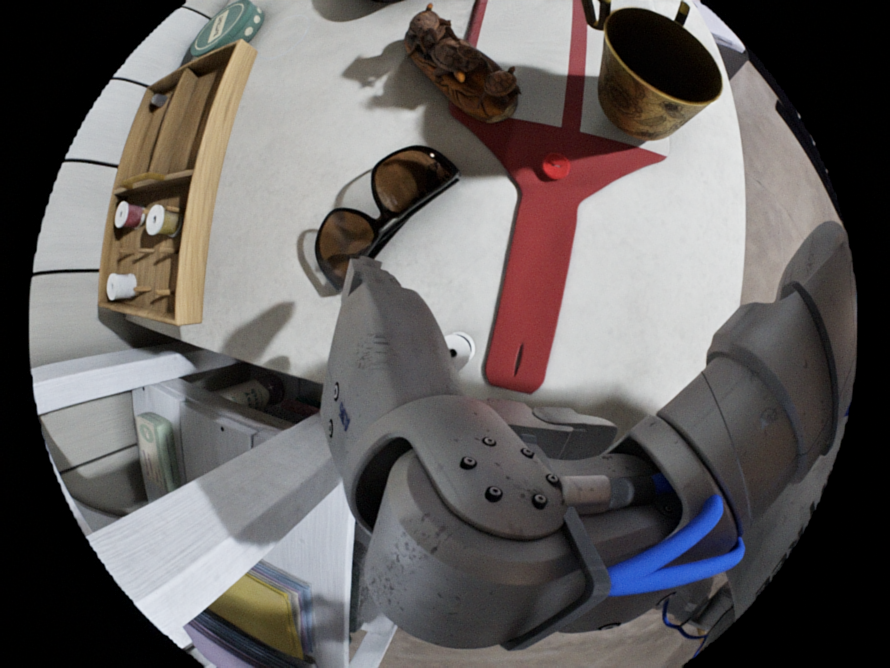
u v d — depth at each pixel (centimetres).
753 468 7.3
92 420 37.6
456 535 7.5
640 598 7.7
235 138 38.4
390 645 139.5
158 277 32.8
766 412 7.6
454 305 34.9
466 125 33.2
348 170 35.9
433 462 9.4
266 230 38.1
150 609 8.7
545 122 31.9
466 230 34.2
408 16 33.4
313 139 36.4
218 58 28.3
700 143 29.0
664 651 113.0
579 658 122.3
